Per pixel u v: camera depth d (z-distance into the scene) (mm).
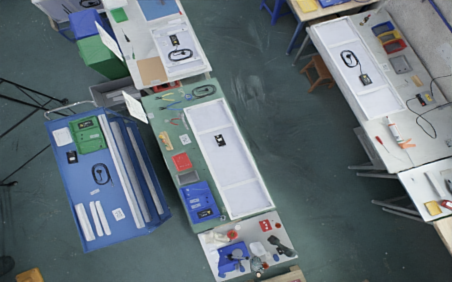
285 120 2887
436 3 1902
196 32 3123
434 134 2059
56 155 1960
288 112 2907
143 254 2596
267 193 1912
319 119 2888
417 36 2170
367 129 2069
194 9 3190
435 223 1925
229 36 3110
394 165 2008
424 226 2646
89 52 2437
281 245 1786
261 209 1889
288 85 2975
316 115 2898
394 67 2154
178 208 2690
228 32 3122
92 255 2596
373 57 2143
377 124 2078
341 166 2777
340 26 2236
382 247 2605
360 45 2197
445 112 2097
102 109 2048
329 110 2910
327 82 2775
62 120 2030
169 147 1984
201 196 1958
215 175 1960
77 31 2485
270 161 2791
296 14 2387
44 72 3017
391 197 2708
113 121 2356
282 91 2960
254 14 3173
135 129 2666
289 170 2770
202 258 2587
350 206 2690
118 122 2354
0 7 3204
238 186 1952
